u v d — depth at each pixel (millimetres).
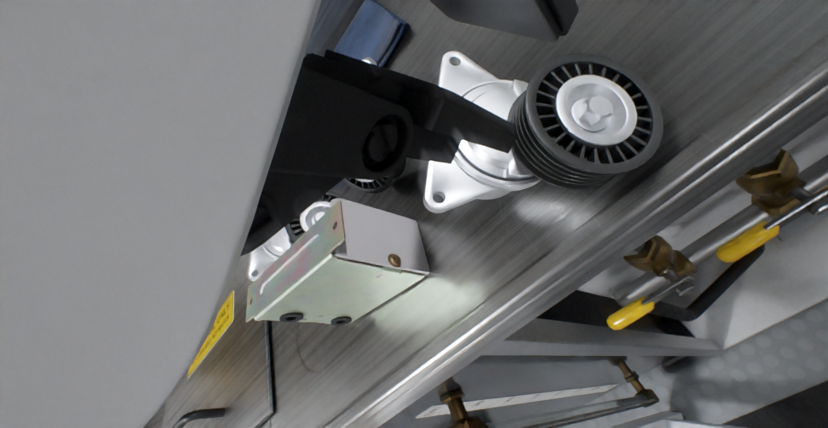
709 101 155
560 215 190
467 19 89
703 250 365
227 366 450
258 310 251
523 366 433
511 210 214
